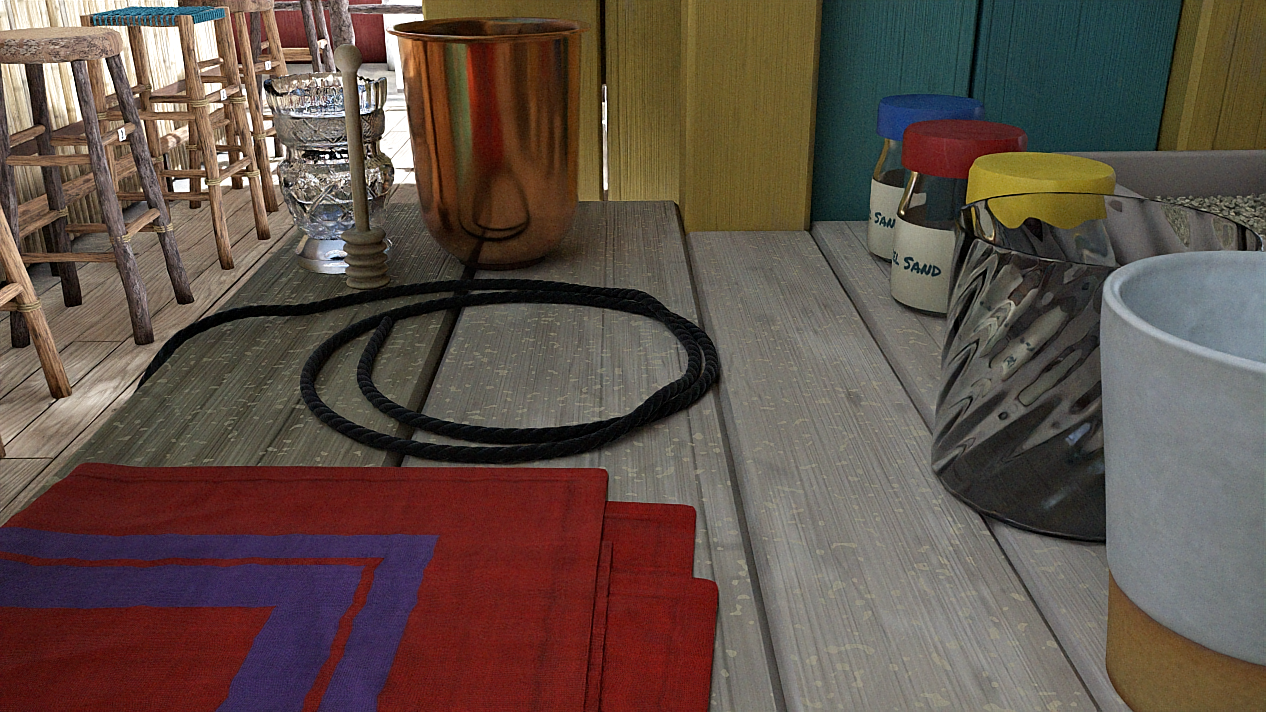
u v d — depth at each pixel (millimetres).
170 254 3176
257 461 352
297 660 251
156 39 4516
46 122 2995
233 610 269
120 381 2719
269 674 246
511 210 508
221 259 3553
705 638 262
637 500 328
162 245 3165
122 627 263
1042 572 291
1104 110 626
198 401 395
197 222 4115
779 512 321
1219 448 196
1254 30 590
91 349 2922
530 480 335
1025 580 292
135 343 2955
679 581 284
